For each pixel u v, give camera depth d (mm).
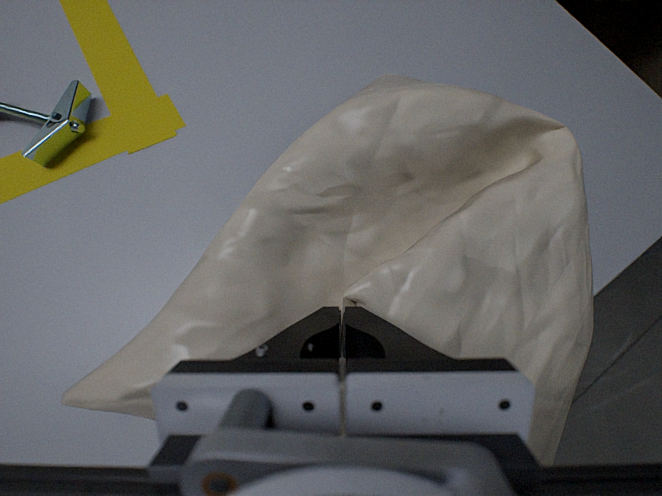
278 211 140
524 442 60
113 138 190
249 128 203
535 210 143
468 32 259
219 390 61
